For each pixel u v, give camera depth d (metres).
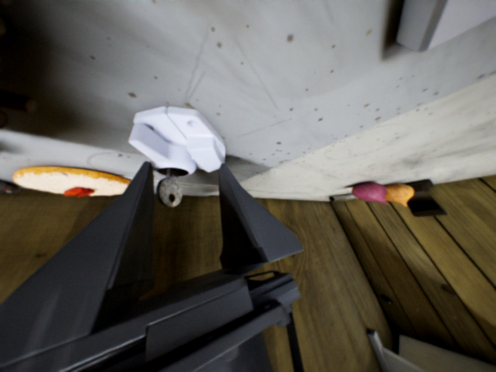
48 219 0.145
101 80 0.053
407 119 0.104
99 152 0.098
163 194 0.073
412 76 0.066
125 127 0.078
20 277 0.121
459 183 0.459
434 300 0.442
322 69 0.058
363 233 0.603
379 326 0.444
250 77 0.058
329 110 0.082
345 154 0.155
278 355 0.219
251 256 0.070
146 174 0.071
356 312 0.403
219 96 0.065
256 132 0.095
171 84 0.058
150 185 0.078
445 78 0.069
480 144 0.168
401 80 0.067
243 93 0.065
